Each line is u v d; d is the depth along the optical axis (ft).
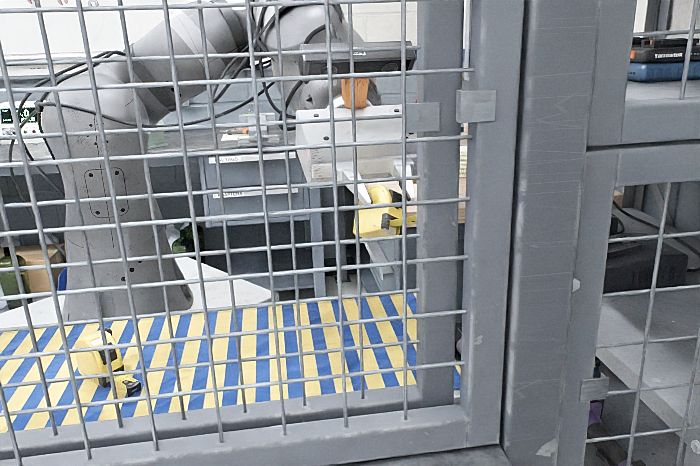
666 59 3.096
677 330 3.093
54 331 2.478
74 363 2.232
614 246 3.677
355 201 1.572
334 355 2.216
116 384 2.088
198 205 10.334
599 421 4.022
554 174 1.458
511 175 1.457
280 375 1.579
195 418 1.716
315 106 2.277
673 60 3.107
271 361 2.192
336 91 2.254
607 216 1.565
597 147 1.544
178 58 1.404
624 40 1.418
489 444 1.717
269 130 9.129
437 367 1.741
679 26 4.408
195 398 1.991
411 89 10.213
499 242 1.511
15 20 8.957
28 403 2.002
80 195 3.233
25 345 2.376
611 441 3.842
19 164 1.322
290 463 1.638
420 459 1.682
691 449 2.377
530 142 1.422
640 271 3.470
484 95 1.377
